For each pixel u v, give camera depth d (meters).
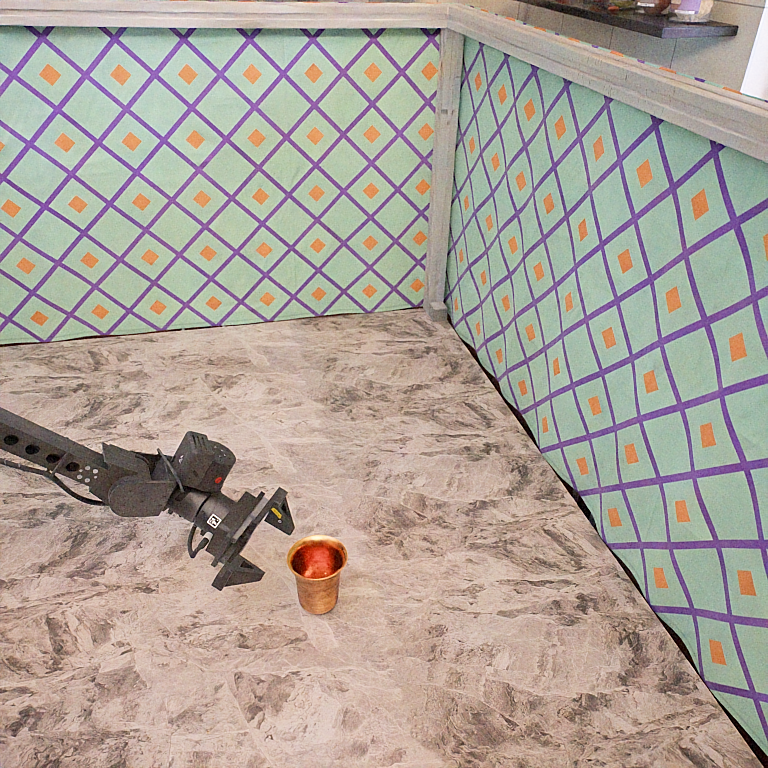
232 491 1.268
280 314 1.795
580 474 1.272
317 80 1.538
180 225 1.625
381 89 1.577
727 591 0.921
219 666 0.977
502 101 1.405
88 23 1.342
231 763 0.869
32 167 1.486
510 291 1.475
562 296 1.254
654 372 1.008
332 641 1.014
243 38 1.461
